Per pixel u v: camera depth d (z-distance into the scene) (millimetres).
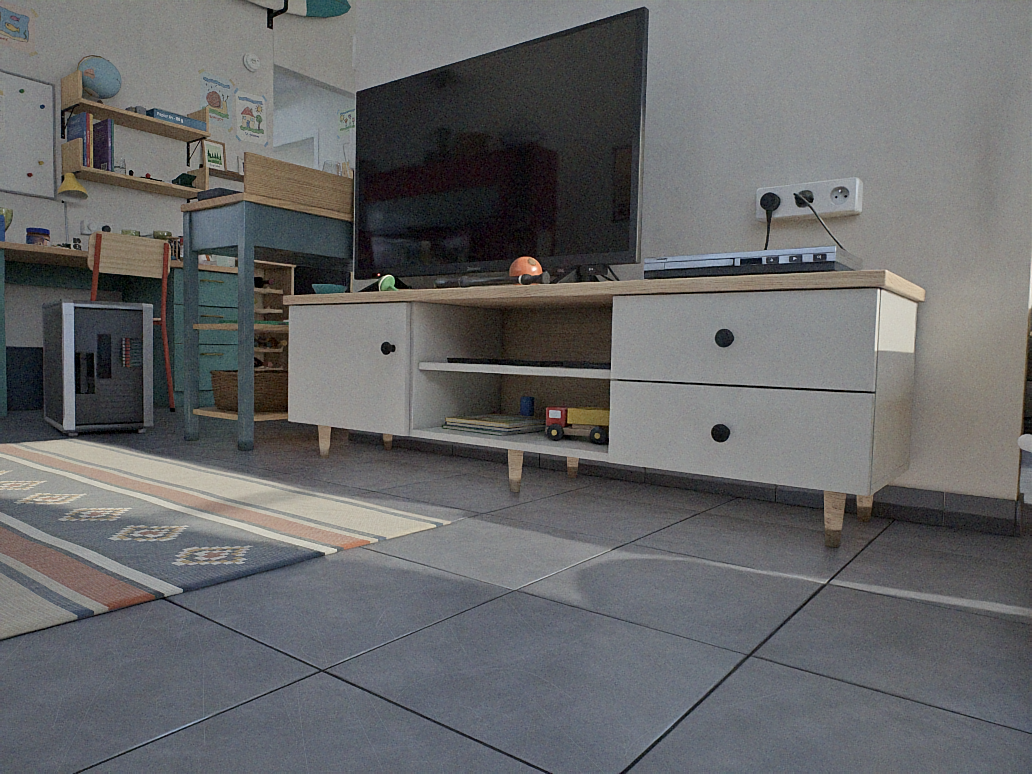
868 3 1526
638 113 1625
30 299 3654
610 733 644
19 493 1561
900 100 1495
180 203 4241
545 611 940
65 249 3218
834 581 1093
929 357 1478
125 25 3946
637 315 1429
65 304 2454
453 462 2141
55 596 936
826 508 1287
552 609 948
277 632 852
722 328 1325
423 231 2040
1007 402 1400
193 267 2442
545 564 1146
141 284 3849
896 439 1361
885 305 1212
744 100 1691
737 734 647
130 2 3960
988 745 638
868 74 1530
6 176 3534
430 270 2029
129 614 897
